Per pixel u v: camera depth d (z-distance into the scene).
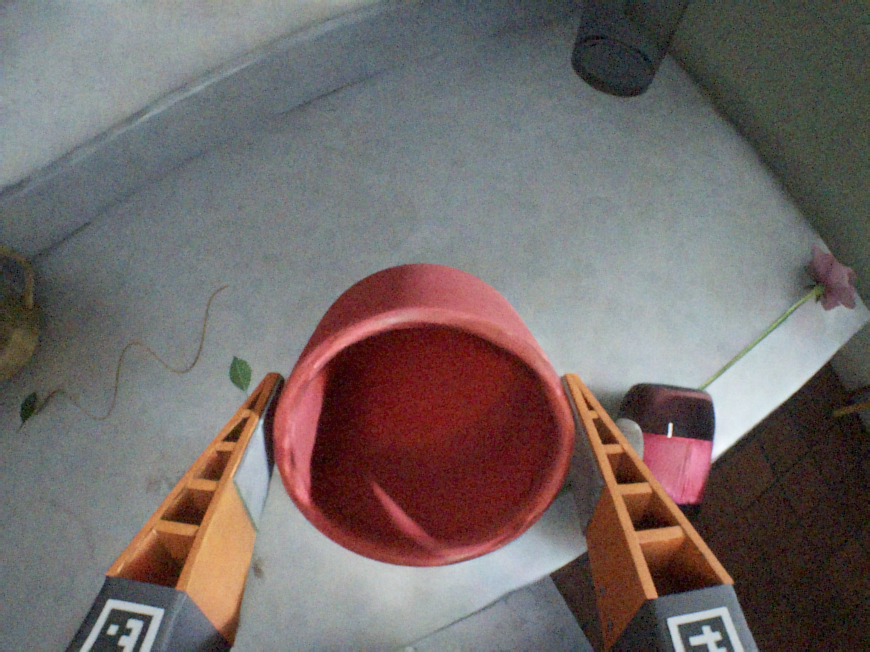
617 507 0.097
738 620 0.069
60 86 0.341
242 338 0.432
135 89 0.391
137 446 0.397
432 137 0.505
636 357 0.432
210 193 0.482
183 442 0.400
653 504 0.101
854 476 1.215
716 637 0.067
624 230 0.473
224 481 0.101
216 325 0.436
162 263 0.456
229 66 0.427
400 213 0.474
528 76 0.538
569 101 0.526
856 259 0.472
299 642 0.348
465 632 1.091
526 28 0.569
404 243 0.464
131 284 0.448
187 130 0.457
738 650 0.064
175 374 0.420
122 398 0.411
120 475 0.387
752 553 1.153
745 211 0.486
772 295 0.455
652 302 0.449
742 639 0.066
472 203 0.479
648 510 0.103
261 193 0.482
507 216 0.475
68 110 0.363
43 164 0.391
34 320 0.421
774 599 1.106
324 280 0.451
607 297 0.450
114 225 0.471
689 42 0.555
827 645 1.062
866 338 1.163
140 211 0.476
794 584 1.117
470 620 1.102
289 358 0.427
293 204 0.477
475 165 0.494
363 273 0.454
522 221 0.473
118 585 0.072
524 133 0.509
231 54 0.425
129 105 0.402
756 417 0.414
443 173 0.490
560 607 1.112
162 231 0.468
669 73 0.552
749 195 0.494
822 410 1.285
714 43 0.518
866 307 0.484
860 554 1.139
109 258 0.458
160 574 0.087
